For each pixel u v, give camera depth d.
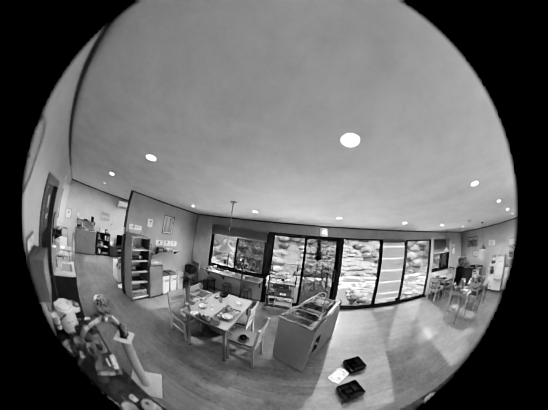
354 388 0.495
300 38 0.179
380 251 3.285
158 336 1.143
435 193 0.731
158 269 2.507
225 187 1.564
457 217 1.022
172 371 0.622
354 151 0.654
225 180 1.351
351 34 0.118
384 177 0.817
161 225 3.122
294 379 0.900
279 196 1.671
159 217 3.048
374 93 0.290
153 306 1.874
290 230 3.980
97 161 0.792
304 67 0.281
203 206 3.016
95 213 2.507
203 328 1.840
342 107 0.407
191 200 2.515
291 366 1.176
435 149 0.351
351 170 0.852
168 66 0.231
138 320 1.224
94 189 2.395
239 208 2.716
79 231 1.617
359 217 2.210
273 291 3.349
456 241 2.205
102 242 2.701
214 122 0.579
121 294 1.582
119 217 3.698
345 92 0.336
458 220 1.133
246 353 1.429
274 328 2.291
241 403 0.448
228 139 0.718
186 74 0.291
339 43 0.163
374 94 0.294
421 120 0.272
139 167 1.080
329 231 3.749
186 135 0.668
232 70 0.308
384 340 1.288
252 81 0.358
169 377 0.502
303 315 1.772
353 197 1.339
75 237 1.412
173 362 0.785
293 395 0.606
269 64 0.286
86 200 2.061
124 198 3.750
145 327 1.170
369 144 0.562
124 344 0.332
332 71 0.270
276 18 0.119
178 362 0.827
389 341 1.194
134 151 0.768
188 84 0.340
